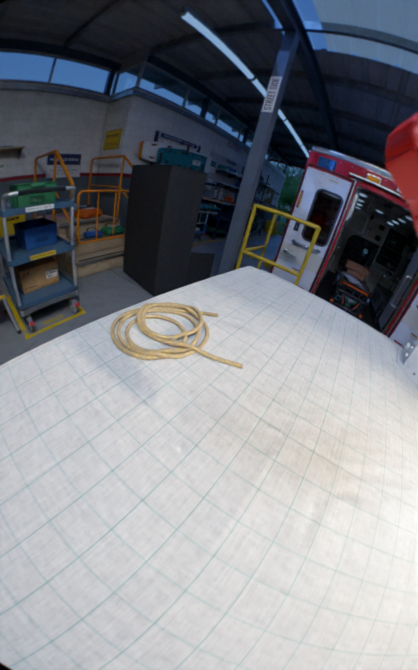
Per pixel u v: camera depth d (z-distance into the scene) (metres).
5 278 1.363
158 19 0.763
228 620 0.092
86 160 2.480
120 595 0.096
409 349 0.561
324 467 0.260
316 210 2.228
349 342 0.582
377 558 0.141
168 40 1.209
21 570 0.074
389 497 0.218
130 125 2.155
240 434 0.286
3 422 0.190
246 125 4.019
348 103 1.928
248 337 0.480
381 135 2.366
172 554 0.146
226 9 0.631
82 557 0.115
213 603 0.108
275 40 1.036
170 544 0.154
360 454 0.283
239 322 0.521
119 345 0.356
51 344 0.322
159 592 0.109
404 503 0.206
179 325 0.444
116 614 0.078
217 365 0.388
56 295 1.392
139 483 0.201
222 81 2.359
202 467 0.236
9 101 0.925
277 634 0.077
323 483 0.239
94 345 0.351
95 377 0.300
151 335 0.398
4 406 0.206
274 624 0.088
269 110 1.270
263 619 0.093
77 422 0.236
